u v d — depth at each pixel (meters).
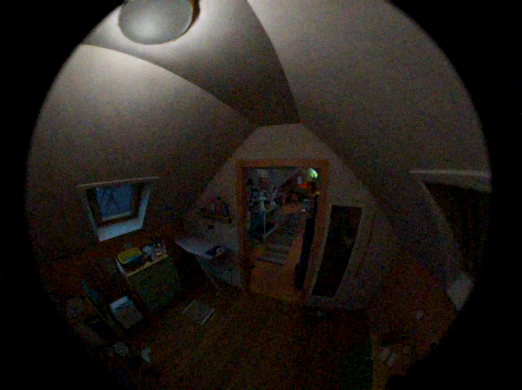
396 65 0.081
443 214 0.185
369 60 0.130
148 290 1.108
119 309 0.587
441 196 0.190
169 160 0.948
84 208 0.439
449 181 0.103
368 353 0.284
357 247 1.158
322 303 1.399
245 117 1.133
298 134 1.260
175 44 0.229
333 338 0.866
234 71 0.489
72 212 0.332
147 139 0.632
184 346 0.748
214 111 0.849
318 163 1.218
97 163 0.407
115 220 1.064
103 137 0.355
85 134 0.238
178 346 0.718
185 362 0.527
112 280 0.862
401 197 0.479
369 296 1.095
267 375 0.513
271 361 0.702
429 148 0.146
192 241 1.920
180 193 1.508
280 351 0.835
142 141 0.611
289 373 0.514
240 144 1.524
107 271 0.791
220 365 0.607
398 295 0.627
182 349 0.695
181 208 1.870
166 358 0.479
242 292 1.890
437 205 0.205
